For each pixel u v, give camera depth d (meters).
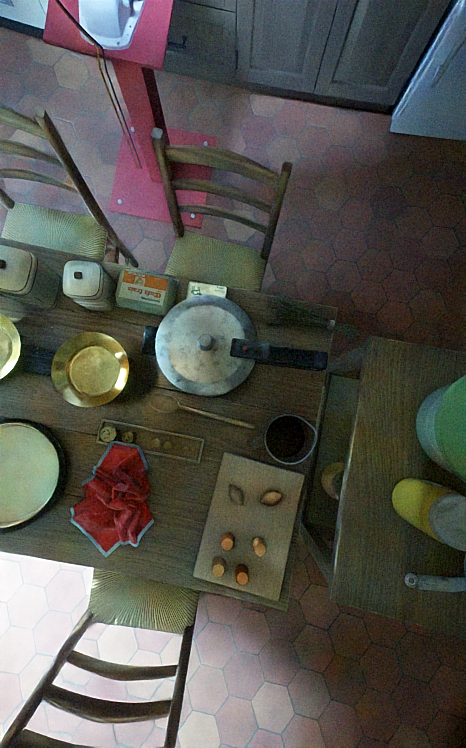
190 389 0.789
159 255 1.816
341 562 0.840
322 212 1.834
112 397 0.831
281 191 0.983
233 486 0.925
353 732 1.596
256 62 1.706
